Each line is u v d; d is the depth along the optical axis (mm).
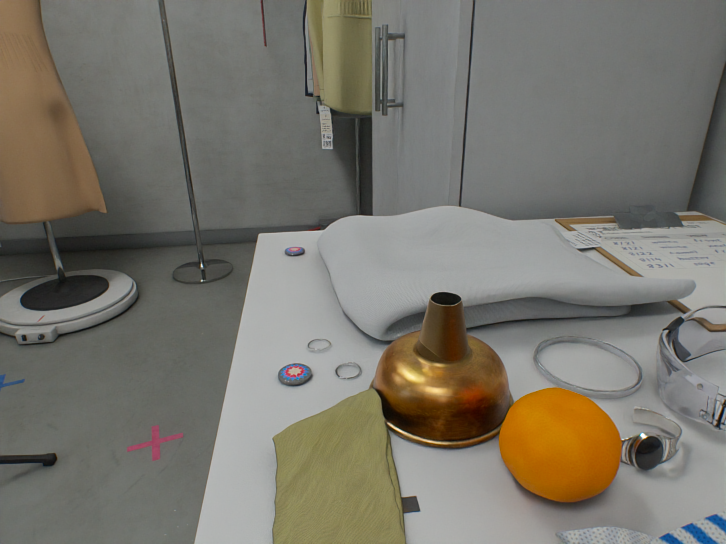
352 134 2617
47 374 1611
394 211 1180
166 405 1460
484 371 308
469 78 671
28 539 1053
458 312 305
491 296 393
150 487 1179
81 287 2021
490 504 260
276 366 379
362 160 2679
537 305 435
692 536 221
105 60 2329
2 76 1599
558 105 699
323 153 2637
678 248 593
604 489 242
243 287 2216
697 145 752
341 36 1490
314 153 2630
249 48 2390
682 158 758
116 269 2423
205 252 2627
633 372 367
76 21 2252
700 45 692
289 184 2678
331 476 272
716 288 490
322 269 554
